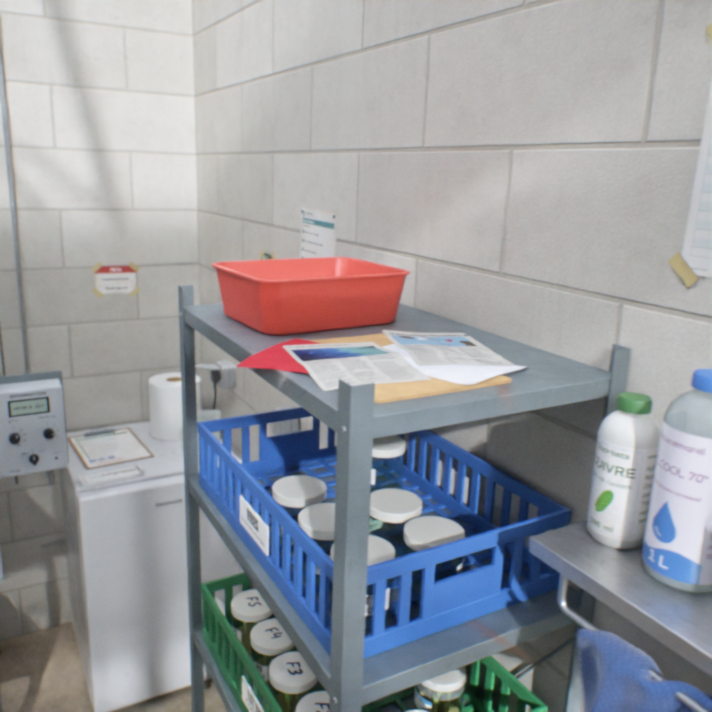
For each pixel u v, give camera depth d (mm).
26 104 2322
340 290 1145
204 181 2567
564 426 1075
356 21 1507
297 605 988
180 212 2657
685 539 746
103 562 2184
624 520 835
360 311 1184
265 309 1098
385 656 912
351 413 744
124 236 2577
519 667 1227
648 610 731
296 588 988
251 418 1403
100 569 2185
